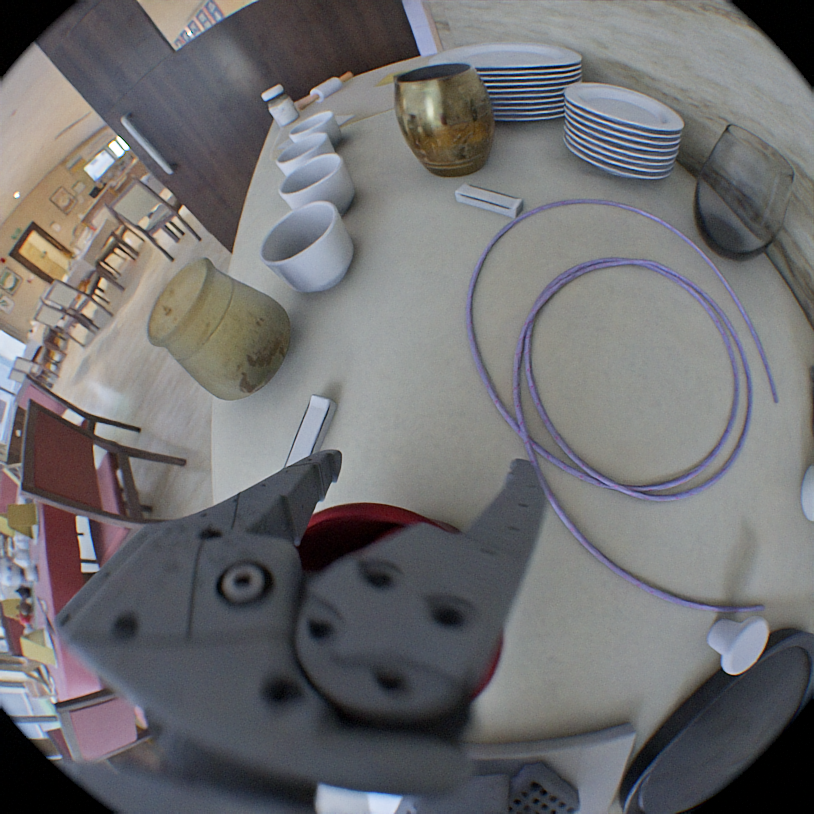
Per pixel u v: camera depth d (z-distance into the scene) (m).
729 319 0.145
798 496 0.087
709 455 0.128
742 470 0.115
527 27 0.265
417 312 0.219
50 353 3.694
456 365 0.196
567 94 0.180
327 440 0.204
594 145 0.196
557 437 0.160
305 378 0.227
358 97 0.468
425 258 0.235
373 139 0.350
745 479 0.113
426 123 0.204
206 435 1.444
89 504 0.705
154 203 1.837
